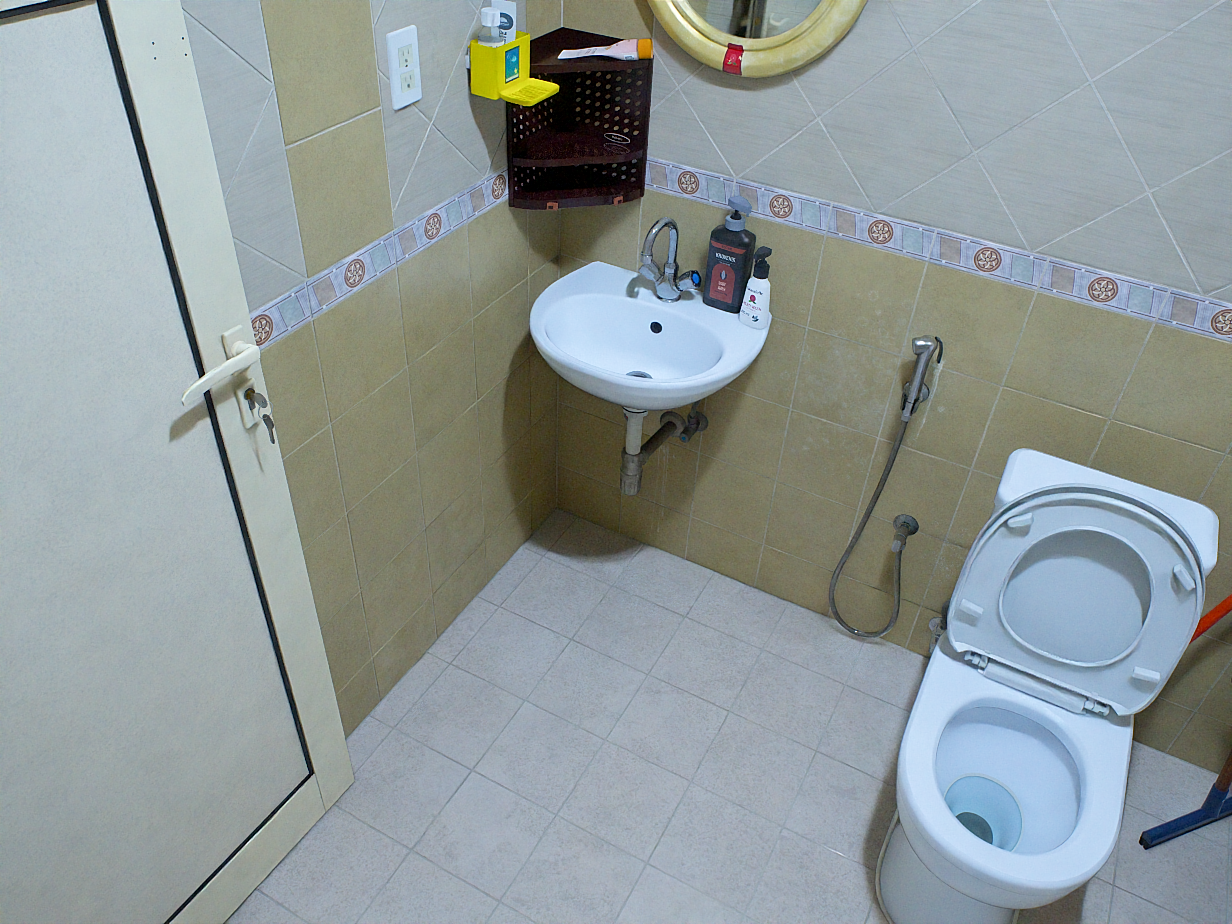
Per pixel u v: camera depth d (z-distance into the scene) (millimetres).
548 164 1847
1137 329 1654
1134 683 1622
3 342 990
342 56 1372
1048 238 1642
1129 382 1711
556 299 1983
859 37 1611
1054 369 1765
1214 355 1616
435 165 1653
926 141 1652
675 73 1802
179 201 1104
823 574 2321
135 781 1400
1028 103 1542
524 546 2539
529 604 2379
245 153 1277
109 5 951
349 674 1971
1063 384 1772
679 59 1784
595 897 1809
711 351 1921
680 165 1903
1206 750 2065
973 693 1718
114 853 1415
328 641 1859
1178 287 1585
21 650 1145
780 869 1871
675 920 1782
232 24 1188
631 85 1854
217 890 1667
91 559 1188
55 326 1034
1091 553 1593
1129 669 1615
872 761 2073
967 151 1628
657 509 2474
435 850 1866
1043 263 1670
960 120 1606
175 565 1318
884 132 1677
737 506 2334
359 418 1705
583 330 2031
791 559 2345
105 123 1002
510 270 2001
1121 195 1551
